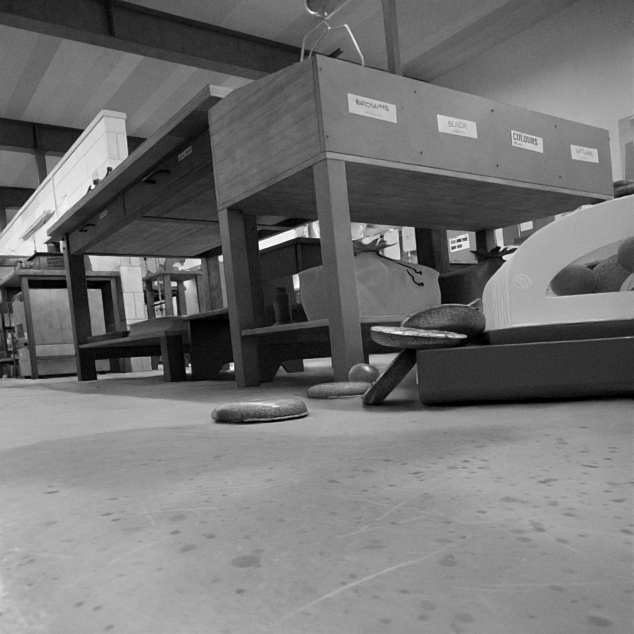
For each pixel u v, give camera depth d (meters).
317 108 1.029
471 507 0.259
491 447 0.400
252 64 4.581
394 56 1.779
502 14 4.444
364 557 0.206
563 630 0.146
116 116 4.148
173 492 0.326
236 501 0.297
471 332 0.765
